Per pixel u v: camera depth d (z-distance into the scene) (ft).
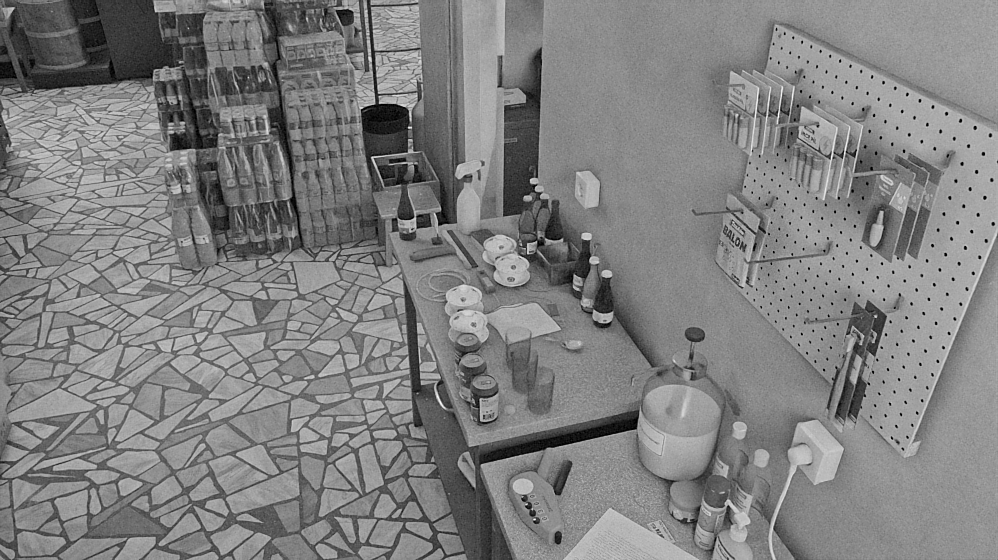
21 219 14.454
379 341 11.659
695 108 5.671
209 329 11.844
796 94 4.473
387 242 13.080
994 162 3.330
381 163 14.886
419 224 14.357
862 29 4.017
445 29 11.837
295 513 9.038
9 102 19.043
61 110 18.693
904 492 4.271
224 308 12.283
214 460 9.687
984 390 3.659
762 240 4.765
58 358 11.239
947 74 3.572
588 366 6.918
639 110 6.513
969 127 3.419
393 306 12.395
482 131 12.368
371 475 9.521
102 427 10.131
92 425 10.154
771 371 5.291
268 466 9.618
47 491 9.259
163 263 13.319
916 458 4.144
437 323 7.402
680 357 5.481
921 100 3.641
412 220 8.507
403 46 23.059
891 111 3.824
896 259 3.948
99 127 17.917
